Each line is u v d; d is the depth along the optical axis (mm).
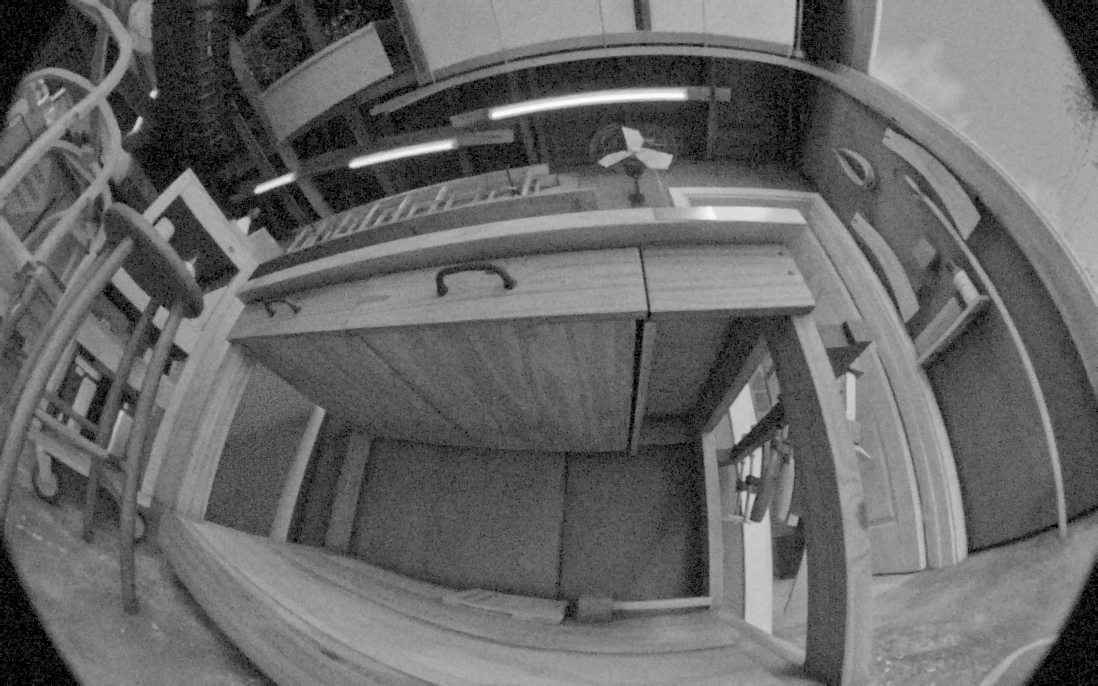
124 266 268
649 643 387
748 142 1897
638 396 583
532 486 953
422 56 1297
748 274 392
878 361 1039
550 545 836
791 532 1654
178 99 888
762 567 654
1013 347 324
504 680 247
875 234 1042
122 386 263
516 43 1280
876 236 1037
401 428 940
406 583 684
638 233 441
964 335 576
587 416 700
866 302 1132
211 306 1190
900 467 785
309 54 1587
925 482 638
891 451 863
